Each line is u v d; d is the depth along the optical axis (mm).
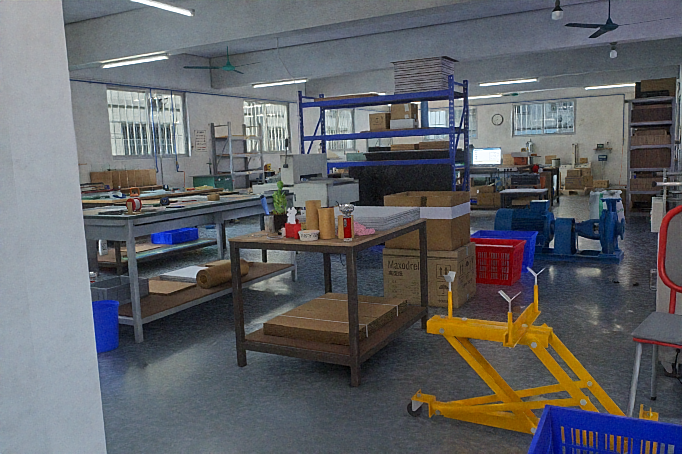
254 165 12662
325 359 3112
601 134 16109
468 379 3079
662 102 8901
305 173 6433
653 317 2532
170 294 4544
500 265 5104
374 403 2834
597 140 16177
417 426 2580
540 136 16870
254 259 6930
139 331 3928
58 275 1263
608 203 5925
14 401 1182
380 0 5908
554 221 6225
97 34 7850
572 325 3916
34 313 1216
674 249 2598
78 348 1312
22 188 1186
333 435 2530
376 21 6173
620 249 6123
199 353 3669
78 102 8772
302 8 6338
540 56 11749
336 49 10008
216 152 11556
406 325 3623
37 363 1225
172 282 4909
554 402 2267
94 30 7867
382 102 7311
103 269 6693
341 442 2466
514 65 12008
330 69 10113
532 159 16954
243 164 12323
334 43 10011
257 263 5732
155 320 4468
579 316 4113
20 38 1175
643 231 7813
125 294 4321
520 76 11981
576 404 2222
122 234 3922
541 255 6207
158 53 7492
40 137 1218
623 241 7102
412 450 2376
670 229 2611
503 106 17247
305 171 6432
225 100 11759
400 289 4644
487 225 9055
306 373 3259
